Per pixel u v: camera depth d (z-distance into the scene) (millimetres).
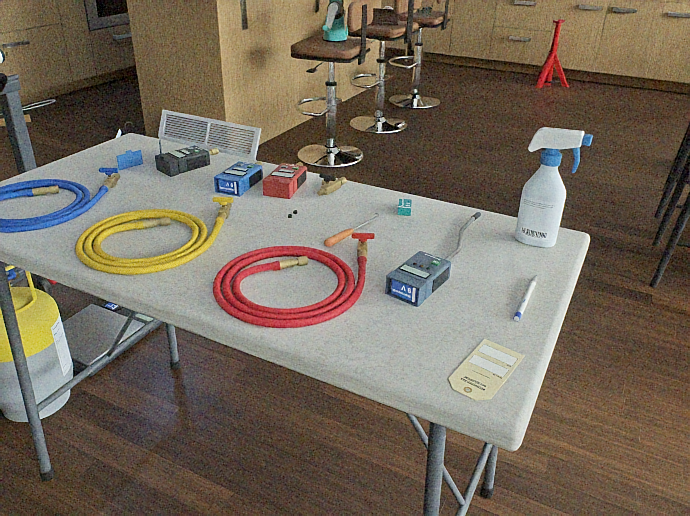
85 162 1417
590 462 1606
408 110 4400
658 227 2825
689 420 1746
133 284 966
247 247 1078
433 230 1149
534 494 1514
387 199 1268
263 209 1215
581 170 3435
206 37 3172
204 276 991
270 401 1781
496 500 1496
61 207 1205
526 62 5344
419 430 1182
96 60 4664
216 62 3211
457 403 746
